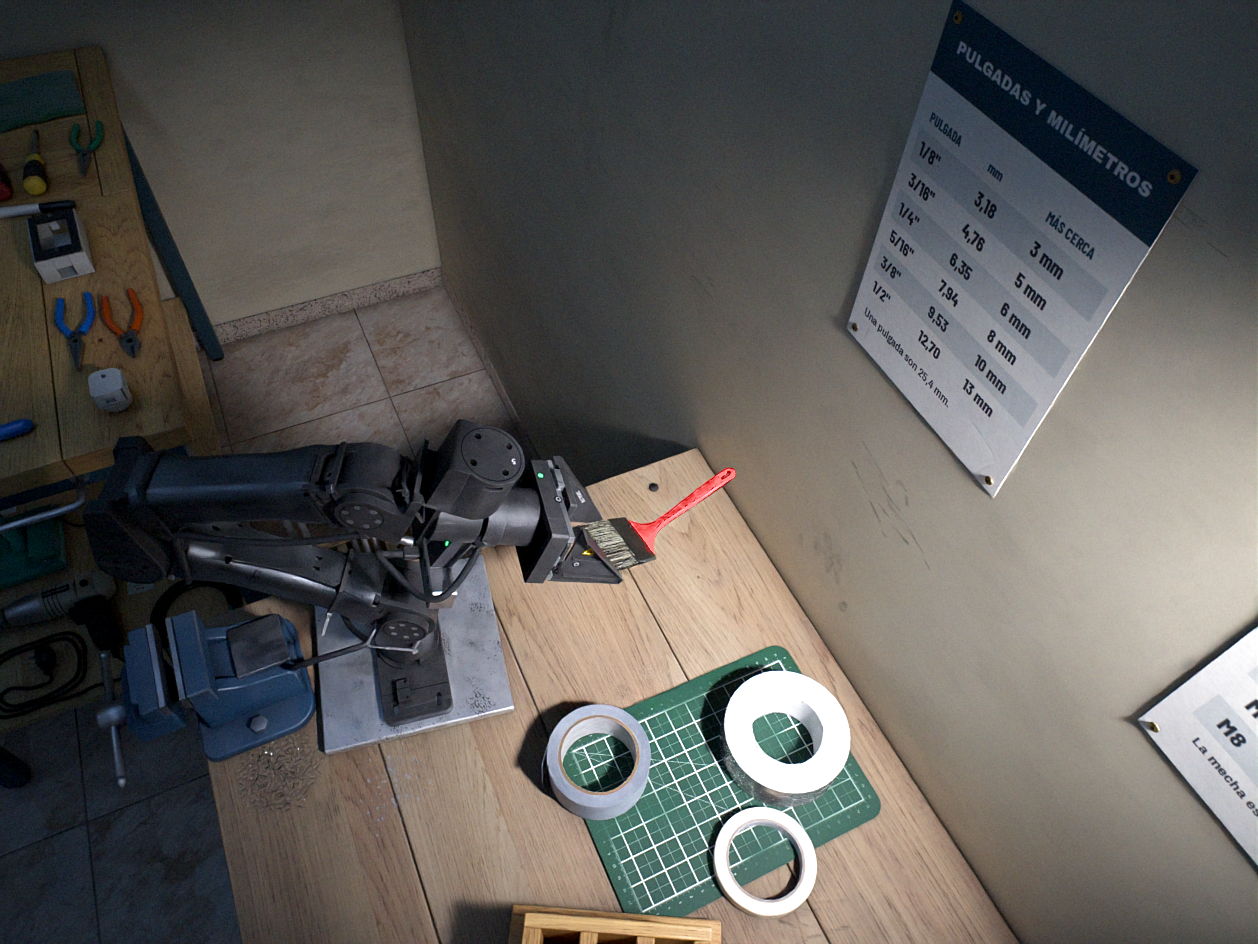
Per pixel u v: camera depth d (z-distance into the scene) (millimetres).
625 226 1251
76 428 1265
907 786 982
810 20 735
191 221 2274
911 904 909
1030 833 818
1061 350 602
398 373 2543
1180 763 622
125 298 1428
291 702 998
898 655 935
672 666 1058
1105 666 661
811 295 867
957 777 905
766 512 1123
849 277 800
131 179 1642
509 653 1060
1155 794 656
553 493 849
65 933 1657
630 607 1103
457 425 757
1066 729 725
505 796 959
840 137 748
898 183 698
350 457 772
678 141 1021
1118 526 607
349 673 1023
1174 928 683
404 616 919
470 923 883
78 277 1453
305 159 2282
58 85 1773
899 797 974
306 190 2346
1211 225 481
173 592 1840
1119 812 698
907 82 656
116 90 1976
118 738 931
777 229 886
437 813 945
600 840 932
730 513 1195
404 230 2569
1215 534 540
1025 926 877
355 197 2423
